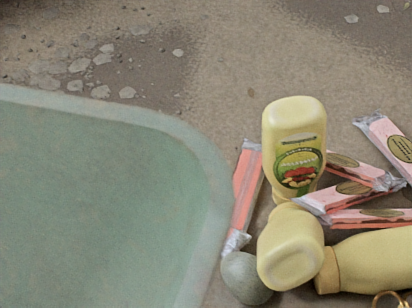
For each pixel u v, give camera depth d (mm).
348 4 1712
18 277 816
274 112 1318
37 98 740
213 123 1548
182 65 1637
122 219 757
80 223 772
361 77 1594
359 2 1714
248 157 1477
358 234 1332
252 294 1292
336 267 1293
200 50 1658
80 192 759
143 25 1706
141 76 1626
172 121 717
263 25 1690
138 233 752
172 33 1690
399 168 1445
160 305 725
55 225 780
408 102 1552
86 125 730
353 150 1494
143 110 726
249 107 1566
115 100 1593
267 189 1455
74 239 781
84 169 748
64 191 763
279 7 1717
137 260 759
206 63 1637
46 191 768
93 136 733
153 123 716
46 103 736
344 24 1679
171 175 717
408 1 1706
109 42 1684
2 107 745
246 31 1682
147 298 750
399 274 1288
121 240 764
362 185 1390
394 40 1646
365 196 1372
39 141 749
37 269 806
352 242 1317
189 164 701
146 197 737
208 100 1581
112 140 729
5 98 742
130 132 722
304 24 1685
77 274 796
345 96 1569
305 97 1332
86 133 733
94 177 749
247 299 1298
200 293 619
